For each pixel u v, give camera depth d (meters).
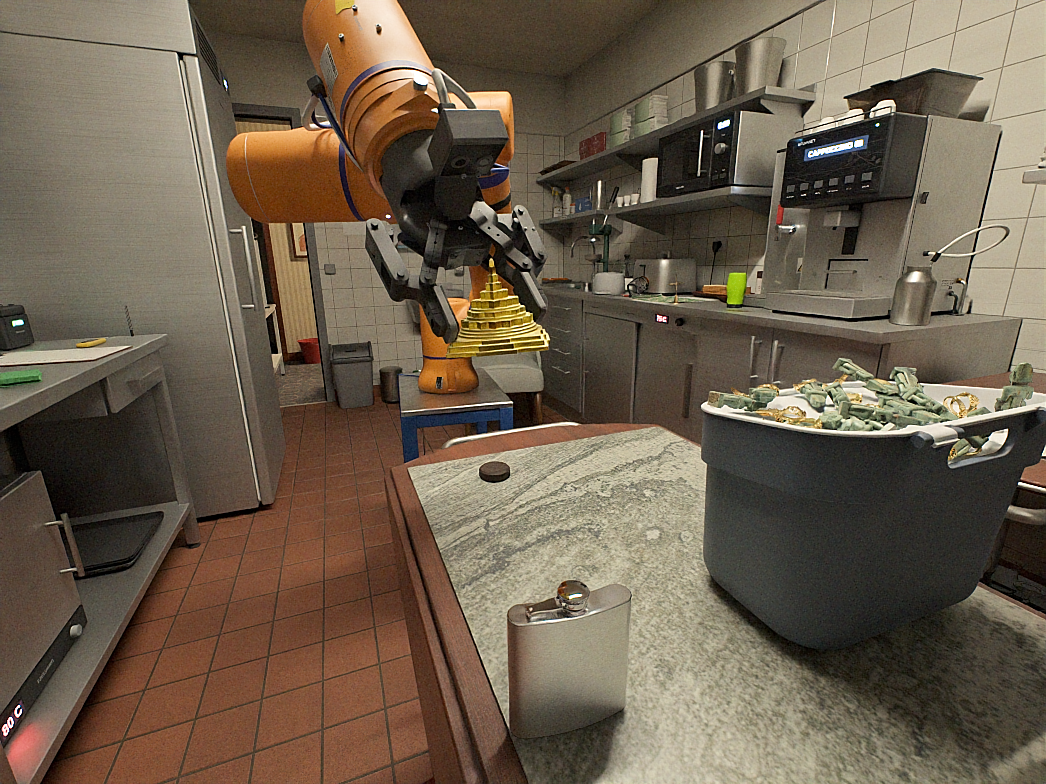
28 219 1.637
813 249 1.709
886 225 1.479
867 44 1.801
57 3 1.537
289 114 3.301
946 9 1.571
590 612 0.331
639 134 2.818
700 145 2.043
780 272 1.968
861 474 0.340
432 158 0.329
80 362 1.250
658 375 2.290
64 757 1.106
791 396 0.526
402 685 1.276
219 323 1.918
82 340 1.618
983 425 0.354
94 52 1.596
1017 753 0.333
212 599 1.616
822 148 1.486
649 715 0.366
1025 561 1.539
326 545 1.912
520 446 0.901
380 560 1.810
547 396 3.624
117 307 1.786
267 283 6.008
